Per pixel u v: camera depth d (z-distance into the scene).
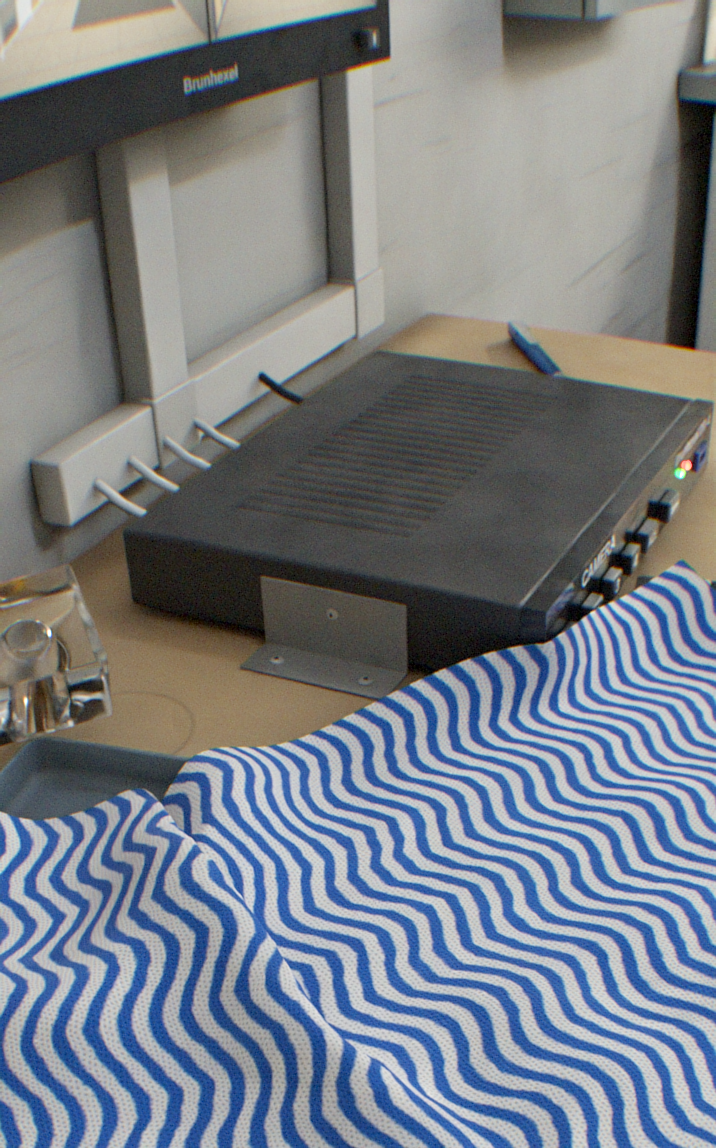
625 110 1.374
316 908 0.545
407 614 0.642
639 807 0.576
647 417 0.774
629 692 0.647
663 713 0.633
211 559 0.673
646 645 0.666
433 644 0.647
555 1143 0.453
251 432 0.902
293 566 0.653
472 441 0.750
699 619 0.667
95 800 0.599
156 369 0.758
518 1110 0.464
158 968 0.491
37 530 0.748
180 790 0.576
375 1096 0.452
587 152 1.311
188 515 0.694
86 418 0.751
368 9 0.717
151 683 0.672
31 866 0.566
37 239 0.657
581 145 1.290
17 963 0.511
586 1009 0.494
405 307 1.061
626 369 0.975
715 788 0.584
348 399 0.806
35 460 0.719
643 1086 0.467
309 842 0.571
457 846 0.568
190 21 0.584
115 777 0.603
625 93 1.357
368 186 0.897
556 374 0.944
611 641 0.658
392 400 0.801
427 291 1.087
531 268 1.276
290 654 0.682
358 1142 0.452
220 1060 0.479
